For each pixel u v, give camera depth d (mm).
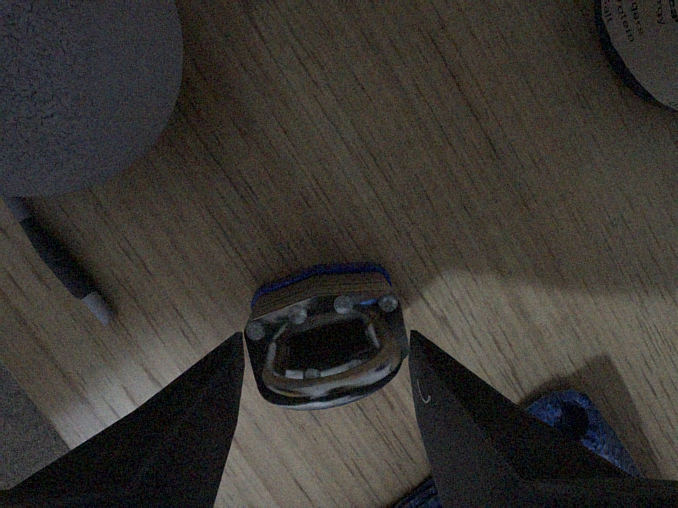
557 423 155
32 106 86
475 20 145
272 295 141
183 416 85
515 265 157
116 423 83
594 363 164
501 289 158
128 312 153
